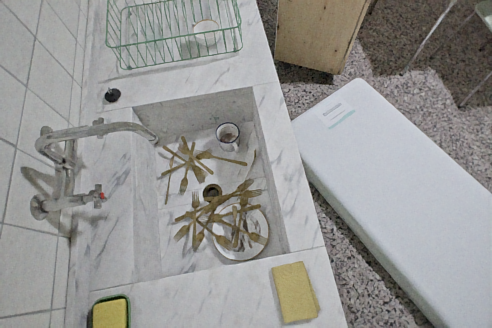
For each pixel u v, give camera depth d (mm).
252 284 679
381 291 1447
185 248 928
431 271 1342
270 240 931
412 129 1653
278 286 659
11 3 622
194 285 681
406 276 1351
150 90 919
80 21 931
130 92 918
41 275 567
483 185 1656
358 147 1615
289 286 658
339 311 650
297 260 697
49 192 634
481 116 1844
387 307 1417
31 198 577
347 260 1513
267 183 986
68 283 635
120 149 835
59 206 586
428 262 1359
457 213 1449
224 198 977
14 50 604
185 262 911
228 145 1009
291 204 754
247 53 970
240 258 892
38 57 680
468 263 1352
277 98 892
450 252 1374
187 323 649
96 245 726
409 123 1672
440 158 1574
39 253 572
